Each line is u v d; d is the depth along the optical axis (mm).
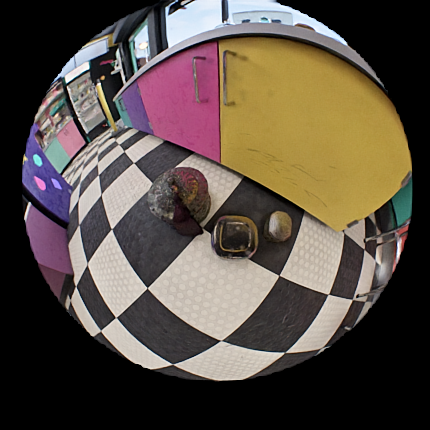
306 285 187
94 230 296
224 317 164
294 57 60
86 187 467
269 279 230
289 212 356
